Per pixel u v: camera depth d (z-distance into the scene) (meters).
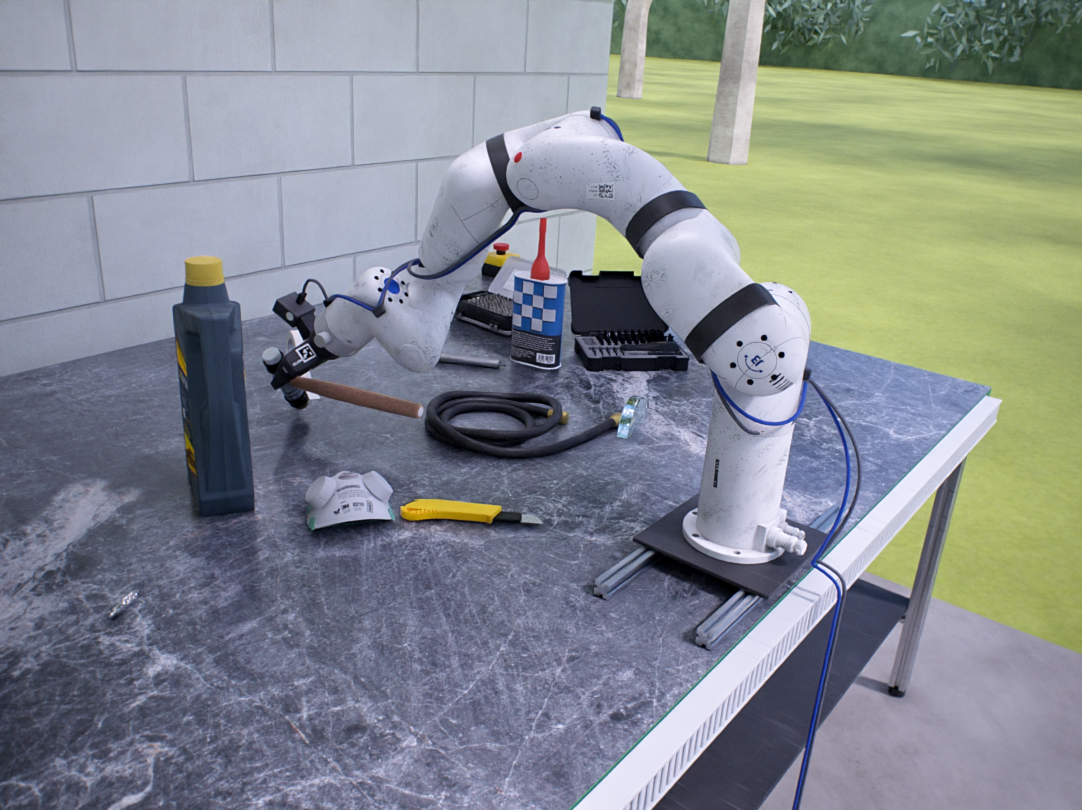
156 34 1.604
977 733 1.907
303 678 0.862
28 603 0.941
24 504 1.123
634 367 1.700
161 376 1.536
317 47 1.879
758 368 0.906
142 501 1.148
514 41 2.352
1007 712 1.974
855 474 1.352
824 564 1.041
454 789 0.749
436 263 1.136
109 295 1.665
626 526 1.167
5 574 0.985
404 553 1.075
